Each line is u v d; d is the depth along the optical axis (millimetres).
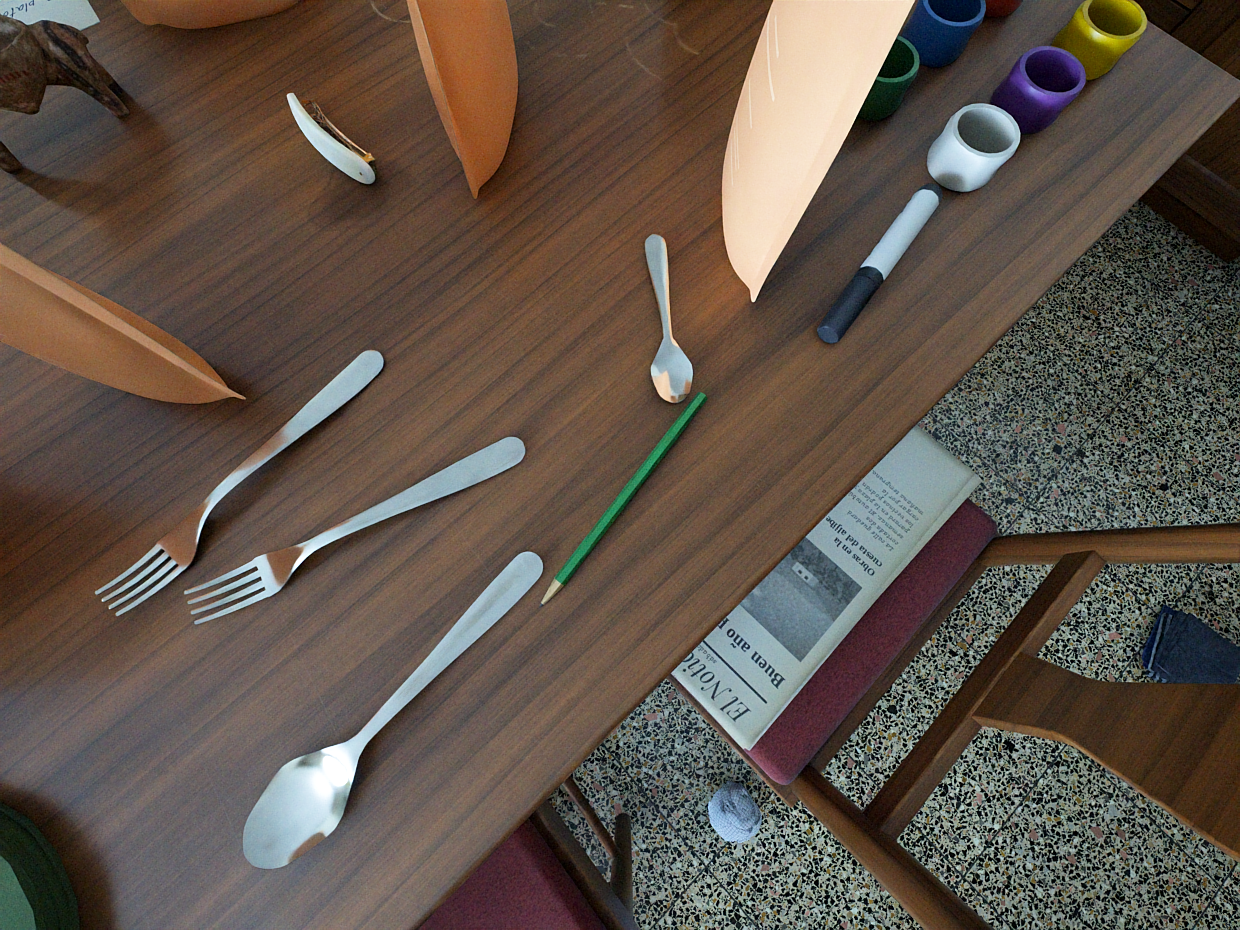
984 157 327
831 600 539
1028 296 334
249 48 380
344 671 275
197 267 335
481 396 314
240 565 288
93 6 389
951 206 351
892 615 575
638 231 344
